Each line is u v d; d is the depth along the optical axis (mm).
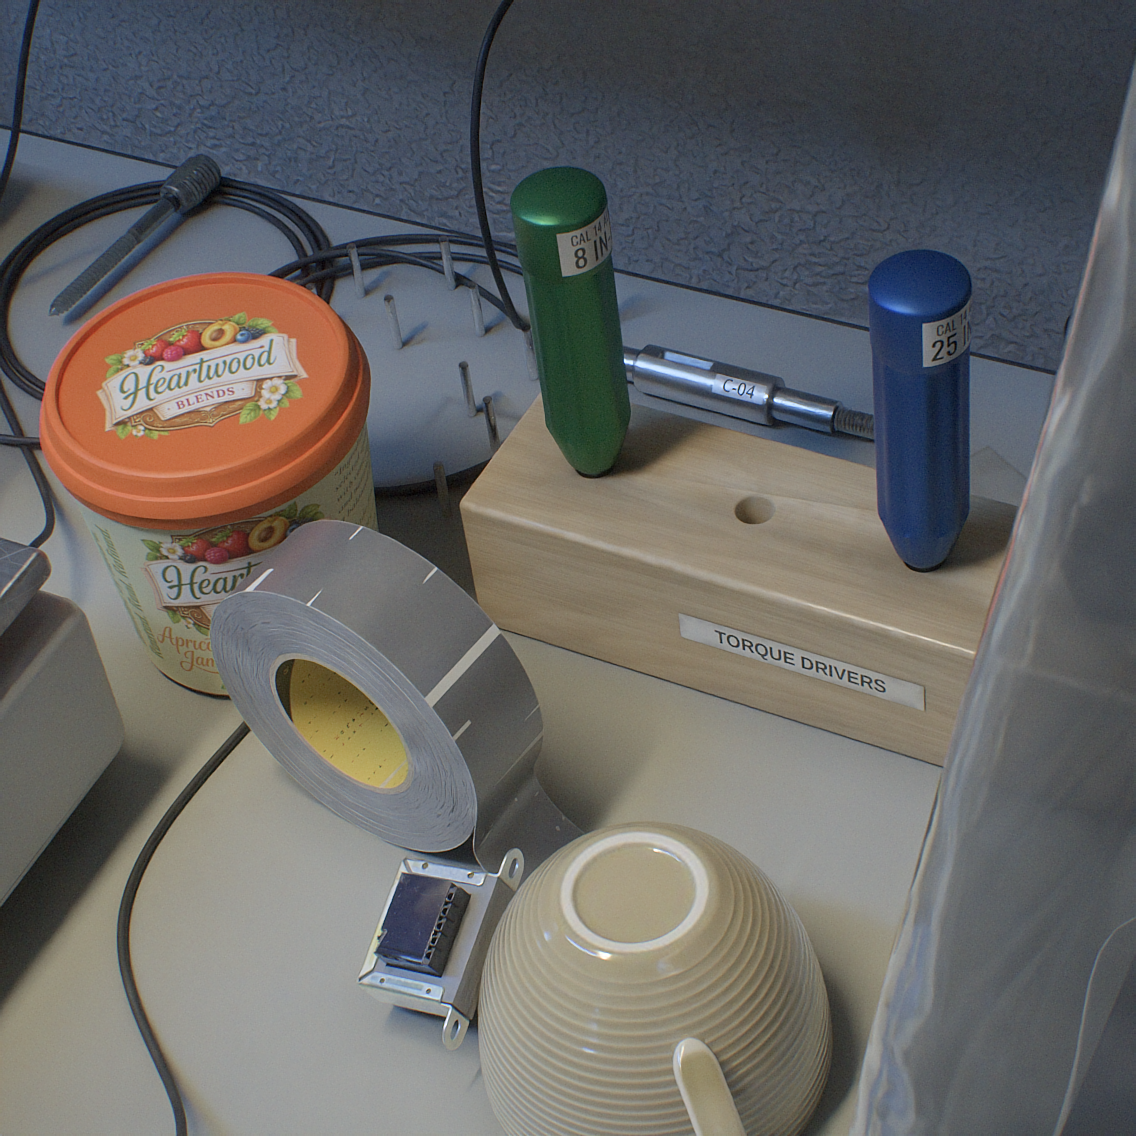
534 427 933
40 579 842
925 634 844
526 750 845
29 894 887
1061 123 976
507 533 908
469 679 817
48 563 844
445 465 1015
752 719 908
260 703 877
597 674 931
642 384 1021
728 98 1042
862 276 1074
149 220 1123
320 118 1157
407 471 1015
